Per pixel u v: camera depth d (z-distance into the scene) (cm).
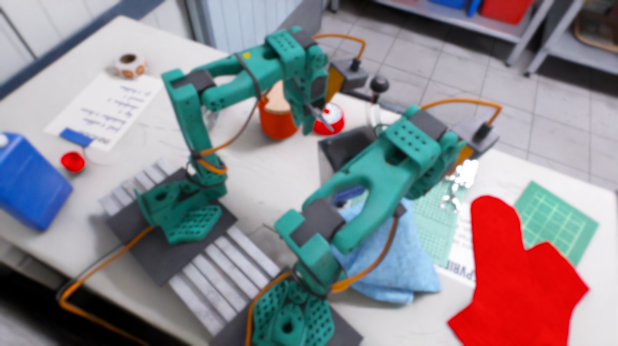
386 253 32.8
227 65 42.0
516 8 207.5
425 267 54.5
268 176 67.4
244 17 145.2
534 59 209.6
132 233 54.7
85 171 66.1
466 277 58.1
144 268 51.8
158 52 86.0
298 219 30.2
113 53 85.0
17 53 79.3
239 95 39.9
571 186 69.4
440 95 207.2
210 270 52.7
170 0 115.2
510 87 214.0
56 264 56.6
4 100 75.1
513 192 68.0
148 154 69.0
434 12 219.8
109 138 70.5
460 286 57.3
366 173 32.3
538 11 193.4
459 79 215.9
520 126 196.2
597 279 59.0
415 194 40.8
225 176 51.7
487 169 70.8
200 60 85.1
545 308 55.5
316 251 28.8
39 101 75.3
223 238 55.6
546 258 59.0
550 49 201.3
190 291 50.9
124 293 54.3
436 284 56.2
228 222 56.5
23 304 90.4
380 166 32.6
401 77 214.4
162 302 53.8
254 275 52.6
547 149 187.8
